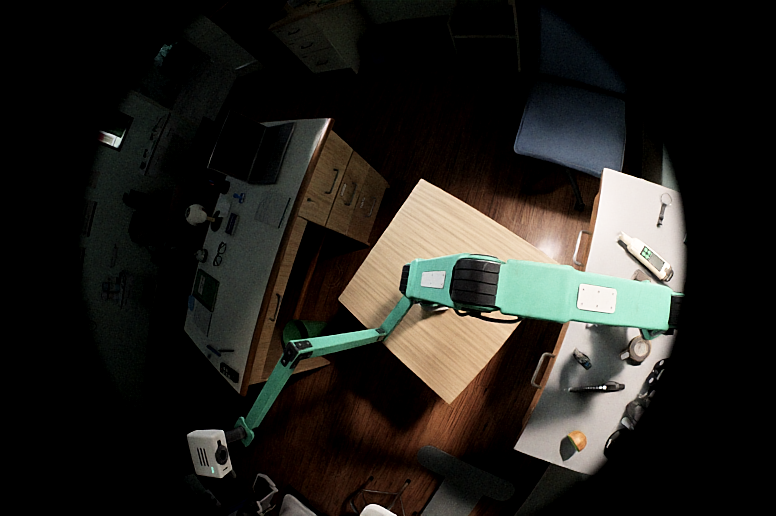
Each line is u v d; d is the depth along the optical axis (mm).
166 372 2945
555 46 765
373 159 1864
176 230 1630
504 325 770
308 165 1089
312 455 1692
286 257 1141
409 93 1826
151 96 4903
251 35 2057
